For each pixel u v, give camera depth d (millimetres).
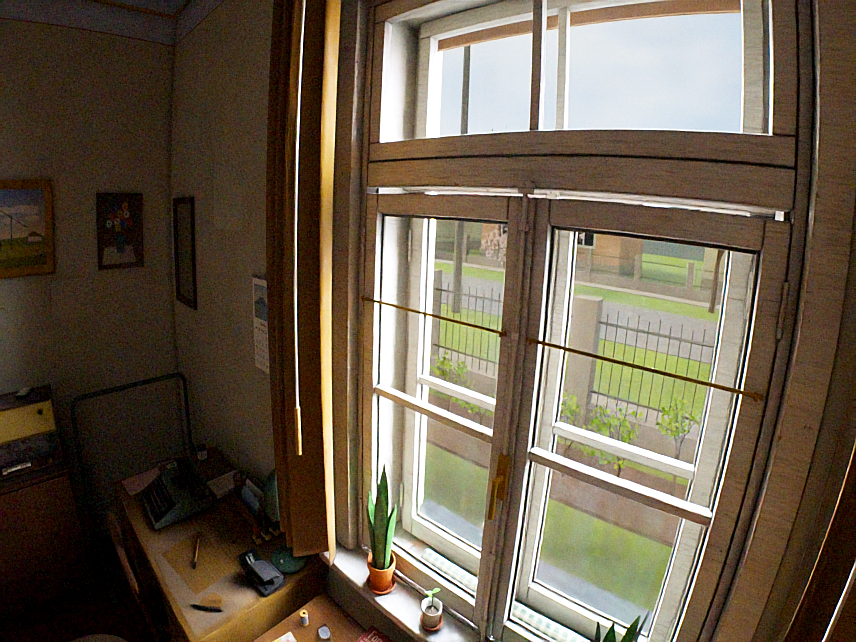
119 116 2123
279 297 1135
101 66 1977
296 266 1095
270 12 1531
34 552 1589
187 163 2221
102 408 2248
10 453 1566
